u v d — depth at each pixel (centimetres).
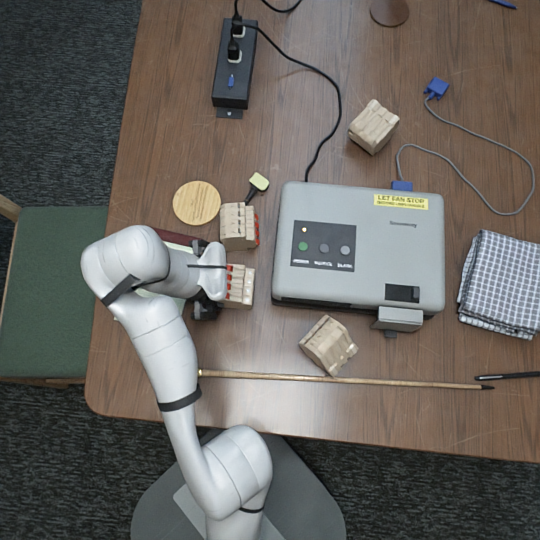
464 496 149.8
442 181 100.8
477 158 102.4
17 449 155.0
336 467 152.7
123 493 150.9
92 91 196.3
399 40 111.9
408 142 103.7
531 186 100.3
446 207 99.0
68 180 184.2
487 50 110.8
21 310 119.3
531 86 107.7
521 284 87.1
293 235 86.0
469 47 111.1
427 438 85.5
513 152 102.7
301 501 122.6
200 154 103.2
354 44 111.6
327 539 120.0
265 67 109.9
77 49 202.8
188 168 102.2
